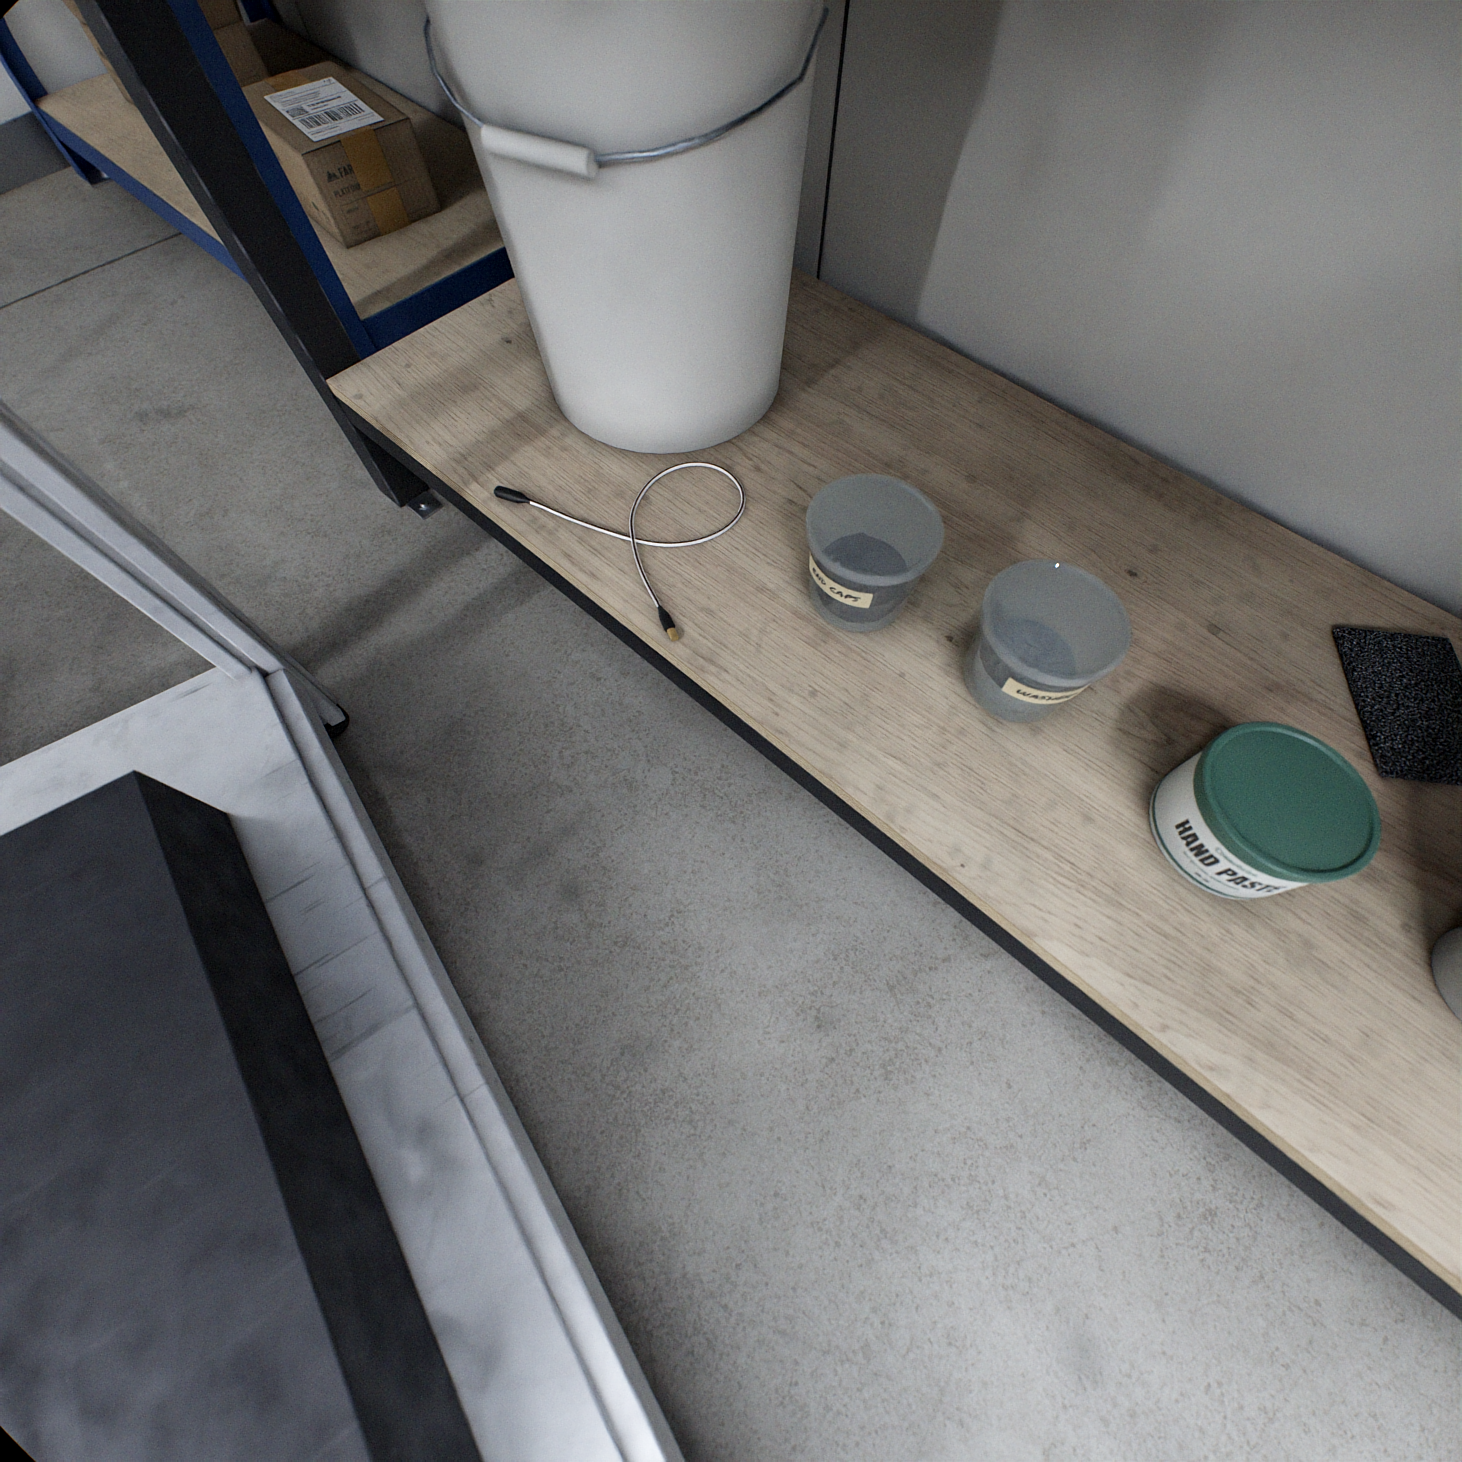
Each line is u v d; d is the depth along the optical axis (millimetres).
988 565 669
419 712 799
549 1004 662
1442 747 583
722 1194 597
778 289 633
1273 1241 596
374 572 888
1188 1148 624
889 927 705
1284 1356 562
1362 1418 546
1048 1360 555
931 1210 597
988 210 712
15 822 577
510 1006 660
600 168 480
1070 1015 672
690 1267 574
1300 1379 556
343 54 1266
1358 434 634
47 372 1038
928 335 855
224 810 586
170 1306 363
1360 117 507
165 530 909
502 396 757
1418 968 509
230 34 1077
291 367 1061
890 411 765
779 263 609
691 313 585
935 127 693
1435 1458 534
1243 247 598
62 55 1199
